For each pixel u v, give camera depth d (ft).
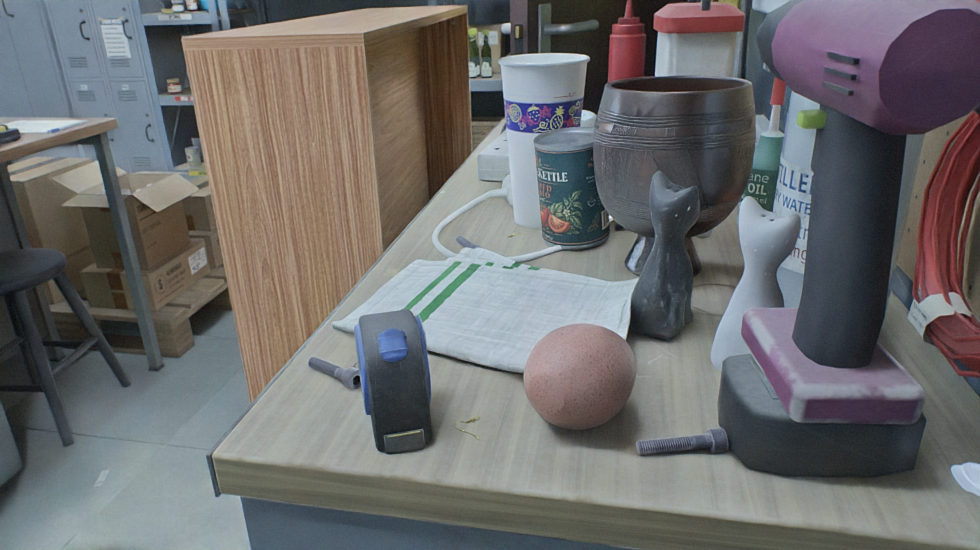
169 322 7.105
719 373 1.469
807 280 1.118
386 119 7.264
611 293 1.797
